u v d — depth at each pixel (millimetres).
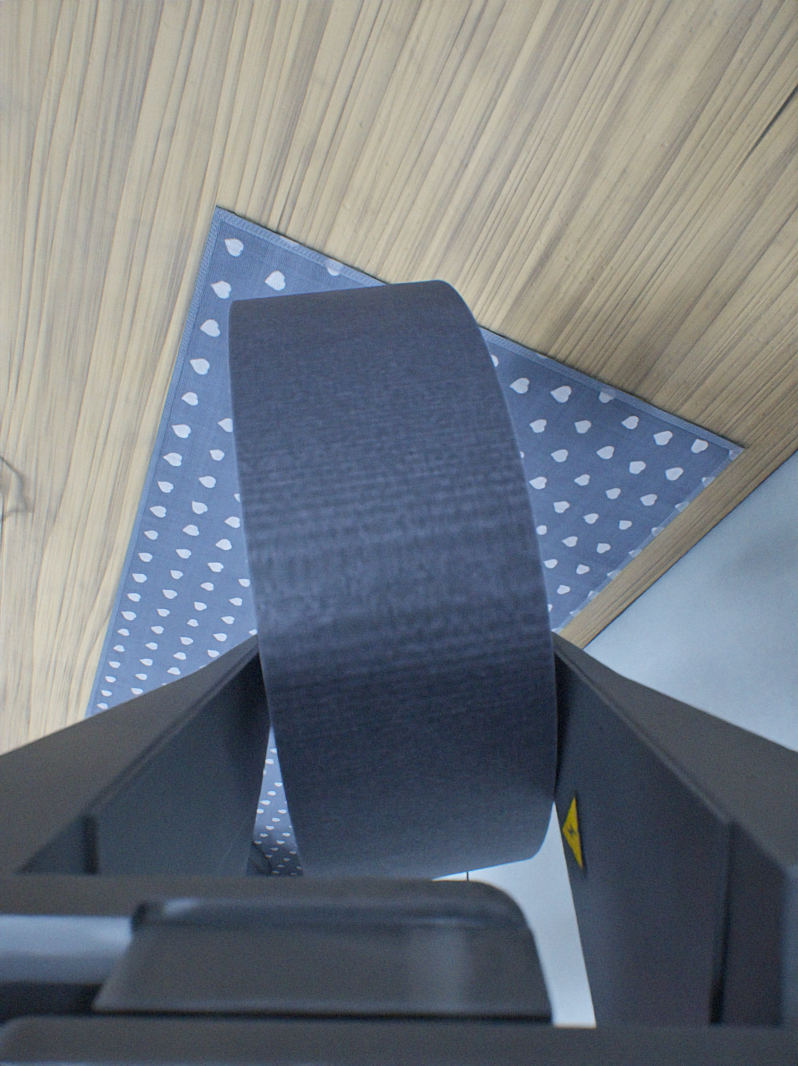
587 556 360
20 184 239
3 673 446
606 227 246
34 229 249
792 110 219
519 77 214
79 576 380
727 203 239
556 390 291
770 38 207
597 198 239
